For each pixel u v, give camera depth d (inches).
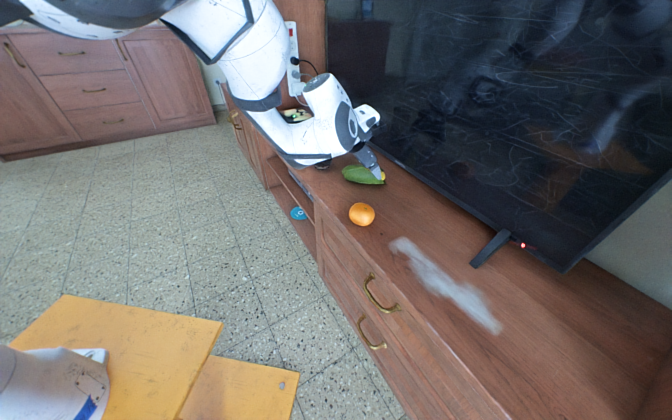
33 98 69.13
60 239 51.65
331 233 30.68
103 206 59.88
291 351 36.27
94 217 56.90
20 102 68.26
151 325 17.15
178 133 92.05
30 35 62.81
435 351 18.76
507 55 17.45
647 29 12.12
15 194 62.67
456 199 25.45
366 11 27.39
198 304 41.47
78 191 64.15
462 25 19.33
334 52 35.15
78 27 7.81
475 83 19.96
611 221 15.64
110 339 16.41
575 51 14.49
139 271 46.13
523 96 17.45
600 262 23.91
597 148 15.07
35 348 15.90
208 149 83.03
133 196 63.06
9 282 43.84
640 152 13.64
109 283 44.10
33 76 66.84
